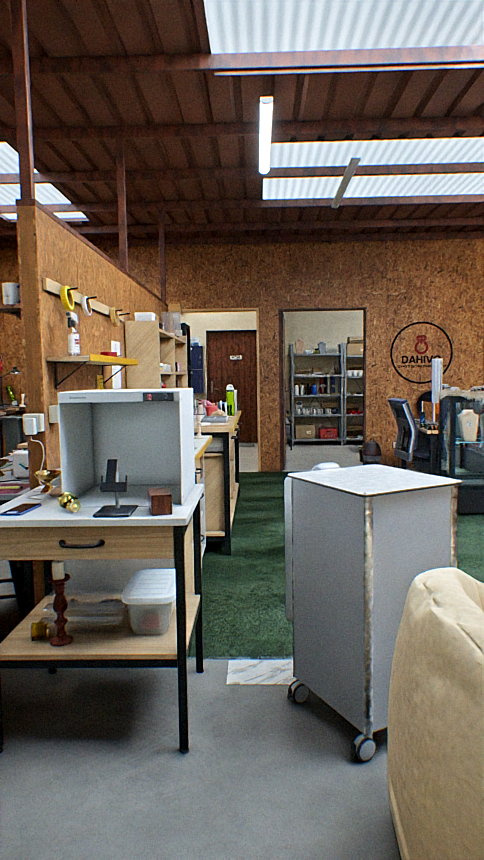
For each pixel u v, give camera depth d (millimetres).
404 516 1870
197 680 2380
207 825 1615
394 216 6390
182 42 3016
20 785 1786
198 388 10282
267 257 7263
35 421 2375
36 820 1645
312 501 2049
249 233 7050
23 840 1575
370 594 1816
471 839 994
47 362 2466
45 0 2672
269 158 4791
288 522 2276
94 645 1968
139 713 2154
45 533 1872
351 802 1693
